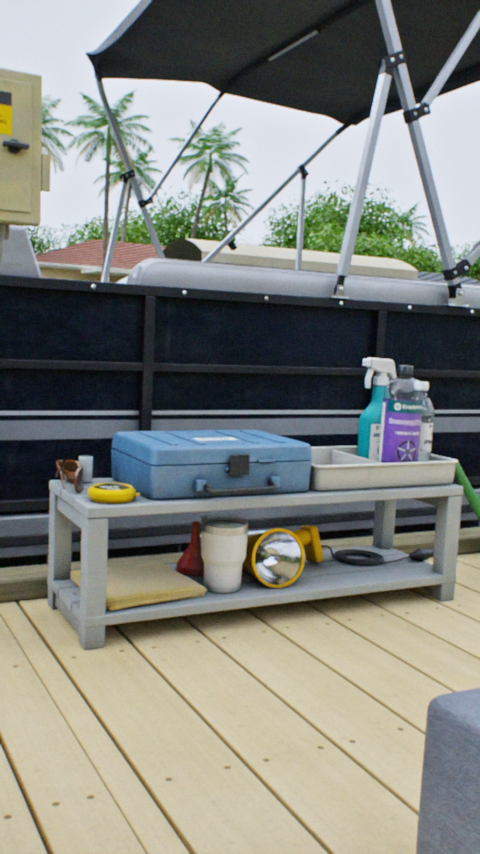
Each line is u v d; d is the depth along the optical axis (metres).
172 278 2.507
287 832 0.919
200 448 1.468
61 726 1.134
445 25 4.044
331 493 1.586
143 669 1.333
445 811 0.462
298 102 5.305
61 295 2.342
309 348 2.731
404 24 4.103
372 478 1.642
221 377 2.600
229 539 1.525
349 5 4.051
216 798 0.978
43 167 1.597
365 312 2.812
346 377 2.811
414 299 2.924
